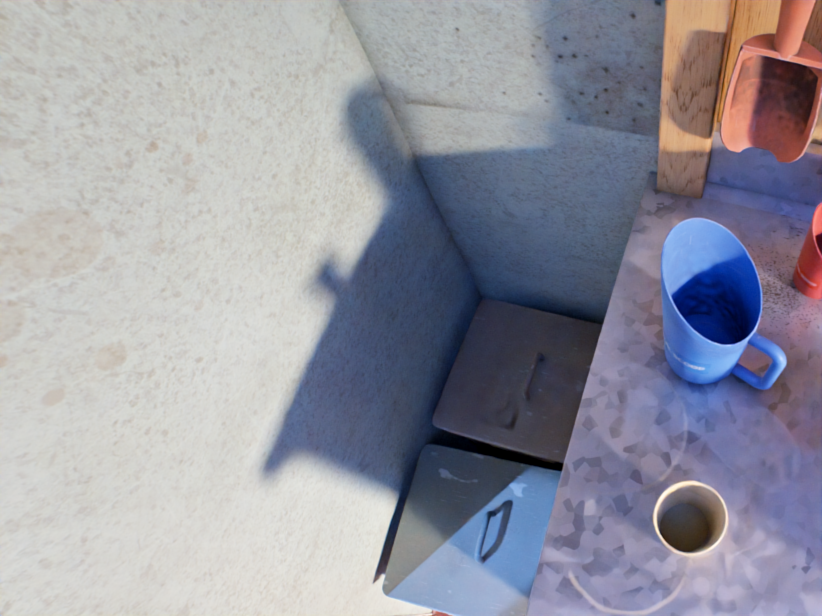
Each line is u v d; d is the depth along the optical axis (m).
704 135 0.489
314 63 0.463
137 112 0.330
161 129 0.345
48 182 0.298
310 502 0.610
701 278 0.455
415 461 0.896
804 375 0.505
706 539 0.431
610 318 0.510
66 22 0.296
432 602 0.787
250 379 0.478
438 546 0.820
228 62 0.381
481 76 0.544
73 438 0.333
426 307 0.832
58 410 0.322
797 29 0.347
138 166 0.337
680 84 0.438
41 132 0.292
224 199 0.405
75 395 0.329
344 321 0.621
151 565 0.402
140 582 0.396
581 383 0.946
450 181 0.727
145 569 0.397
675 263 0.413
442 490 0.855
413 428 0.868
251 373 0.478
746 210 0.573
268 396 0.508
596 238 0.804
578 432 0.466
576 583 0.419
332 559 0.675
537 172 0.685
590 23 0.467
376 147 0.598
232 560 0.488
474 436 0.894
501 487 0.866
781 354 0.421
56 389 0.319
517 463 0.884
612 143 0.616
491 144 0.646
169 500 0.408
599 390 0.482
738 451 0.472
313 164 0.500
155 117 0.341
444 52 0.518
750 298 0.445
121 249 0.337
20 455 0.311
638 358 0.497
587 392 0.481
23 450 0.312
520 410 0.918
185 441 0.414
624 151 0.625
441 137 0.644
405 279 0.748
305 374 0.564
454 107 0.592
